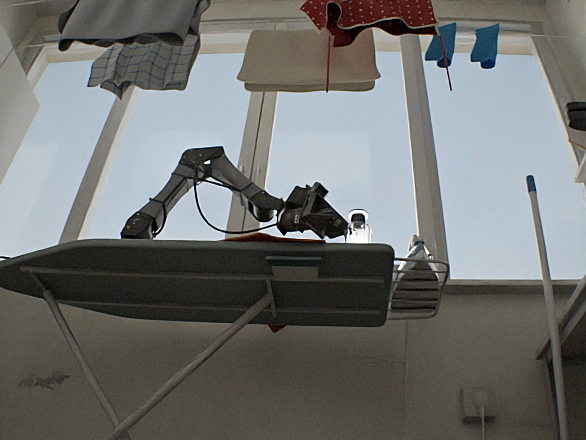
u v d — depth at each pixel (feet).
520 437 4.381
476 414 4.406
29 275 4.567
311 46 6.302
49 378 4.951
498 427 4.454
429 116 6.972
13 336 5.242
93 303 4.797
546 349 4.551
